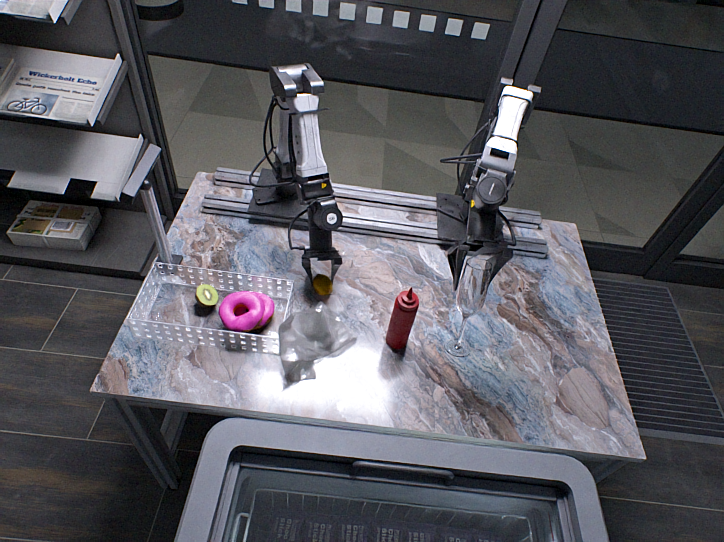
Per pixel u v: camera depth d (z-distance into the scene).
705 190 2.034
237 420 0.882
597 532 0.827
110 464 1.604
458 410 1.102
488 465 0.880
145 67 1.810
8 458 1.583
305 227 1.425
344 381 1.117
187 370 1.091
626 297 2.351
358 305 1.262
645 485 1.761
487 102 1.818
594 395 1.167
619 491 1.736
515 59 1.665
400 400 1.102
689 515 1.710
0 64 1.595
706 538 1.667
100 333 1.910
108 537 1.471
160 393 1.049
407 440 0.893
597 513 0.847
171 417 1.505
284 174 1.323
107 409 1.720
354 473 0.864
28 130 1.909
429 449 0.887
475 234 0.972
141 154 1.913
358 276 1.326
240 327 1.104
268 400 1.066
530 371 1.191
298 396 1.080
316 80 1.085
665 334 2.226
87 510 1.511
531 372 1.189
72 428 1.665
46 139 1.897
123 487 1.564
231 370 1.103
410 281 1.335
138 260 2.087
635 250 2.340
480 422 1.089
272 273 1.299
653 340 2.195
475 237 0.943
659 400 1.995
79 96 1.607
